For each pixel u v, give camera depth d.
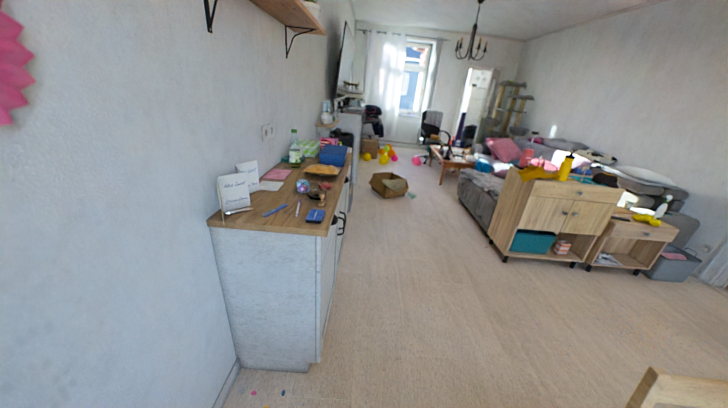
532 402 1.274
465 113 6.925
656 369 0.558
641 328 1.790
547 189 2.008
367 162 5.082
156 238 0.697
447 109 6.410
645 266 2.338
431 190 3.972
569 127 4.267
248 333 1.175
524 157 2.227
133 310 0.642
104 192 0.543
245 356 1.247
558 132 4.511
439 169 5.138
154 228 0.687
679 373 1.490
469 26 5.178
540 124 5.016
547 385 1.360
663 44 2.926
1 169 0.380
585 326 1.762
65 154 0.464
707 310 2.027
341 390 1.244
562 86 4.506
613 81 3.531
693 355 1.616
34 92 0.410
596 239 2.263
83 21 0.470
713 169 2.401
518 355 1.511
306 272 1.019
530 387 1.343
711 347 1.686
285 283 1.045
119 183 0.576
